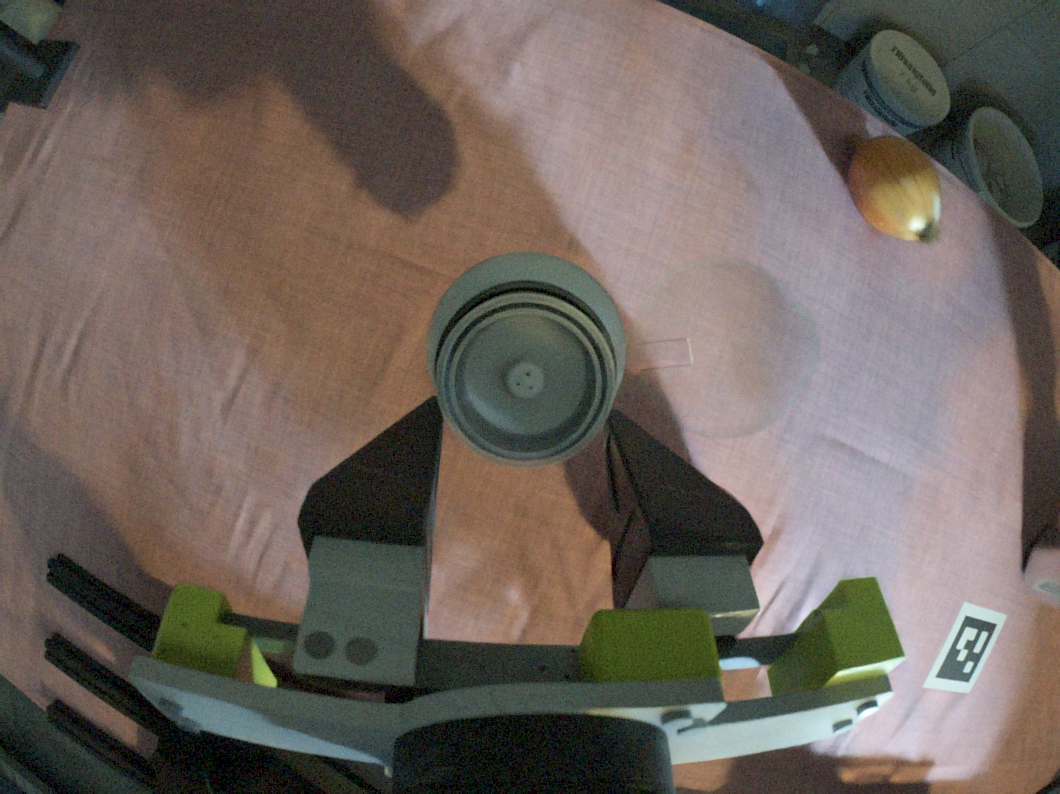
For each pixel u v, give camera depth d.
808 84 0.336
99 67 0.313
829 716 0.103
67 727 0.307
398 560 0.110
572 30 0.329
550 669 0.103
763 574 0.345
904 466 0.348
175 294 0.323
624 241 0.334
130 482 0.326
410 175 0.328
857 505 0.347
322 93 0.323
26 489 0.321
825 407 0.343
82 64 0.311
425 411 0.157
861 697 0.099
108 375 0.323
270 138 0.323
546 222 0.332
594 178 0.332
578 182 0.332
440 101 0.327
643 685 0.088
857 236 0.341
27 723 1.069
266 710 0.088
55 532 0.323
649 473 0.139
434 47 0.325
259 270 0.326
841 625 0.105
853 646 0.101
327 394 0.330
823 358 0.342
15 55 0.256
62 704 0.323
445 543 0.336
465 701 0.086
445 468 0.334
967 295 0.347
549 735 0.081
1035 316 0.351
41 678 0.325
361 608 0.104
